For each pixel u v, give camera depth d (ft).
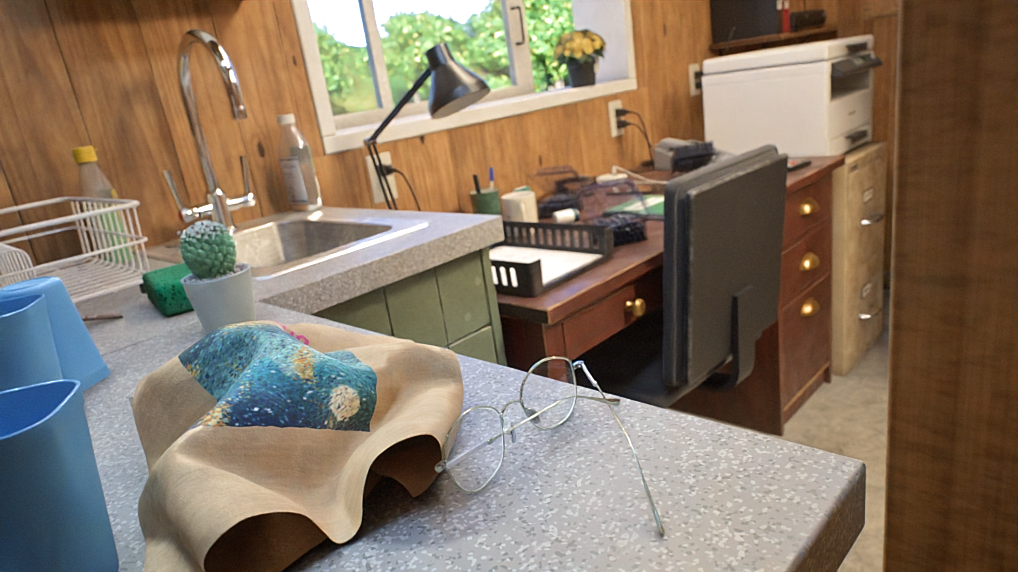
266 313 2.468
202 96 4.384
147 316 2.671
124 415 1.763
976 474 0.748
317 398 1.271
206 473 1.075
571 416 1.414
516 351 4.039
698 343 4.433
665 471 1.180
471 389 1.608
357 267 2.968
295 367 1.281
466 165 6.085
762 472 1.137
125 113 4.076
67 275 3.350
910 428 0.782
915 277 0.728
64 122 3.856
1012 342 0.685
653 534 1.030
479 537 1.083
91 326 2.650
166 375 1.344
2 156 3.669
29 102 3.729
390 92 6.276
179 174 4.336
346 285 2.938
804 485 1.088
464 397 1.572
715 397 6.939
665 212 4.122
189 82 4.038
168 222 4.321
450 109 4.725
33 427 0.935
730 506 1.066
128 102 4.081
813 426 6.649
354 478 1.170
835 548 1.050
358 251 3.243
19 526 0.957
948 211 0.687
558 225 4.639
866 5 9.225
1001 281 0.675
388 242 3.339
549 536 1.060
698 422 1.318
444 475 1.270
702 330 4.436
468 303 3.654
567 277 4.052
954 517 0.779
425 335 3.461
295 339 1.364
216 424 1.163
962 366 0.724
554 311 3.691
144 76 4.128
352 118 6.017
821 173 6.267
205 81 4.387
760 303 4.994
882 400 6.918
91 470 1.064
